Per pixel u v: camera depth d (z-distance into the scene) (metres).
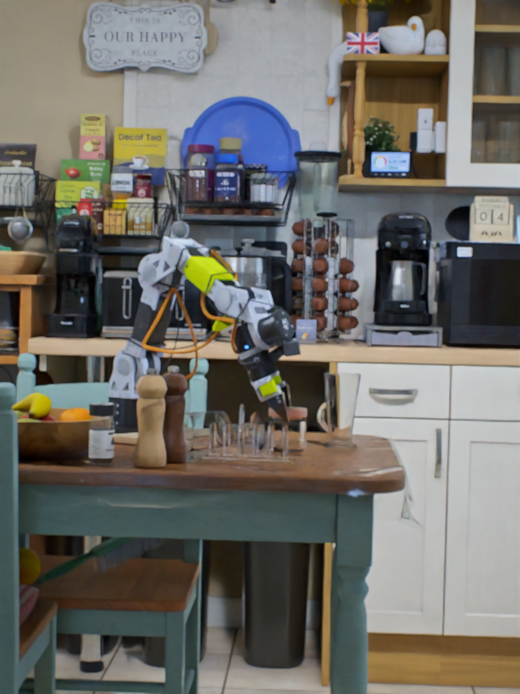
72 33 4.247
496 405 3.630
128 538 2.919
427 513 3.650
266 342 2.595
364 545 2.347
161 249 4.258
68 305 3.865
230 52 4.224
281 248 4.230
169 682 2.696
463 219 4.102
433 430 3.639
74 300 3.865
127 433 2.738
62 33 4.248
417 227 3.711
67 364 4.119
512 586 3.655
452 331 3.723
